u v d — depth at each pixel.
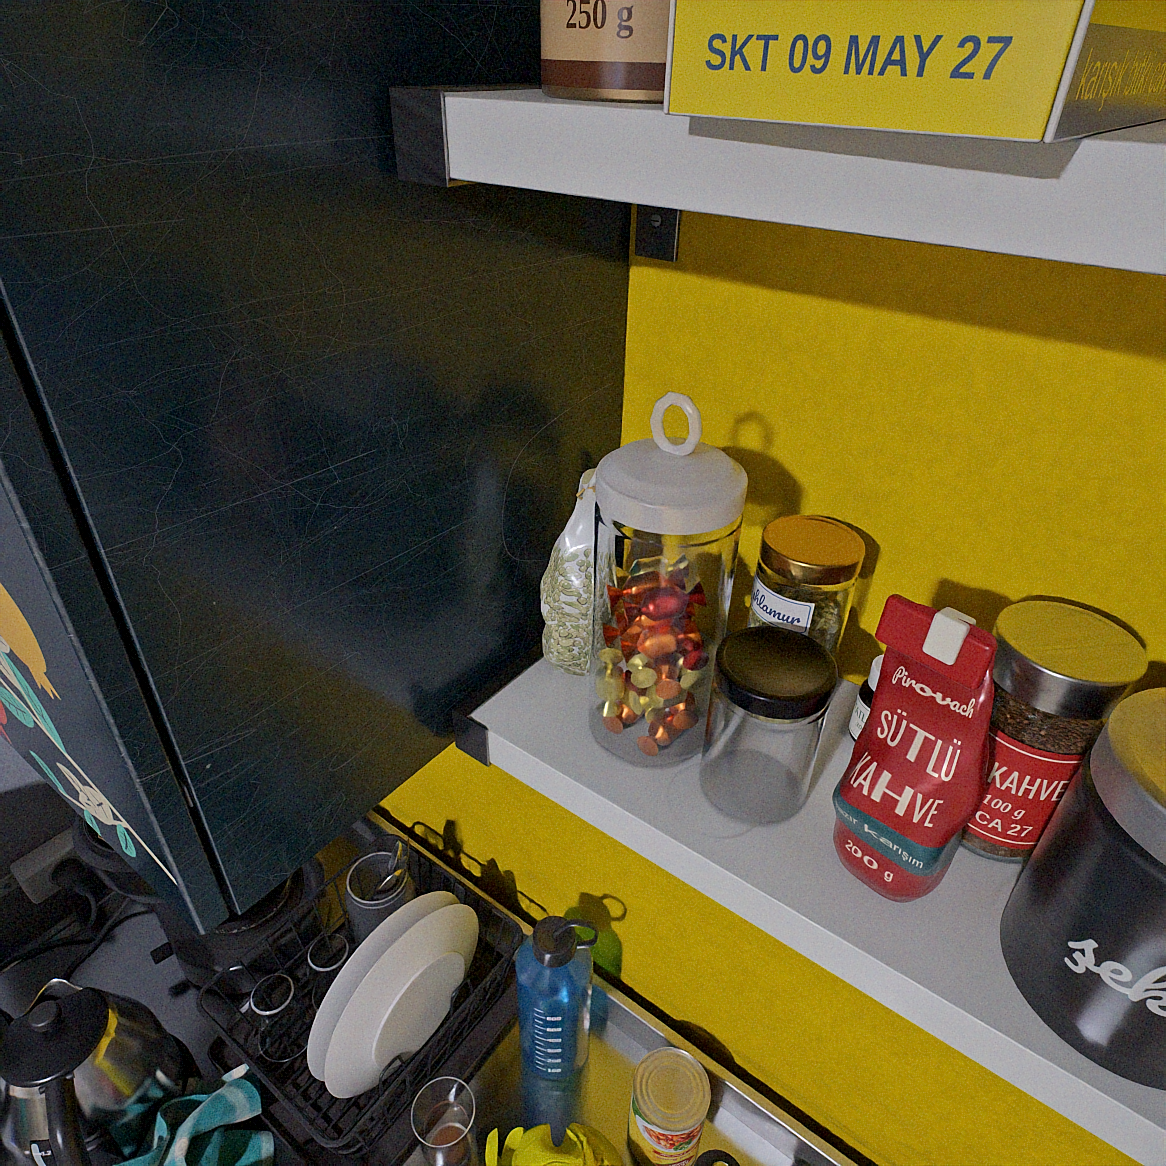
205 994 0.943
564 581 0.500
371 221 0.340
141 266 0.273
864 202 0.234
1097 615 0.392
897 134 0.221
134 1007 0.791
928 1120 0.706
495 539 0.492
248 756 0.391
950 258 0.395
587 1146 0.736
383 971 0.748
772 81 0.213
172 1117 0.790
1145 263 0.201
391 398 0.384
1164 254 0.198
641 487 0.390
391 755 0.484
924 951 0.380
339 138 0.315
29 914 1.053
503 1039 0.906
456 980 0.847
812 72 0.206
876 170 0.228
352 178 0.326
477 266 0.399
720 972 0.801
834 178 0.236
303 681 0.403
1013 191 0.211
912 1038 0.670
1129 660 0.364
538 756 0.480
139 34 0.249
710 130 0.251
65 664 0.325
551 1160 0.715
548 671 0.545
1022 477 0.420
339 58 0.303
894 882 0.389
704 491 0.387
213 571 0.338
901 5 0.187
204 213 0.283
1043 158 0.204
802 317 0.453
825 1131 0.814
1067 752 0.377
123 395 0.283
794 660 0.412
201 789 0.374
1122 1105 0.326
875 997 0.388
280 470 0.347
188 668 0.345
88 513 0.288
